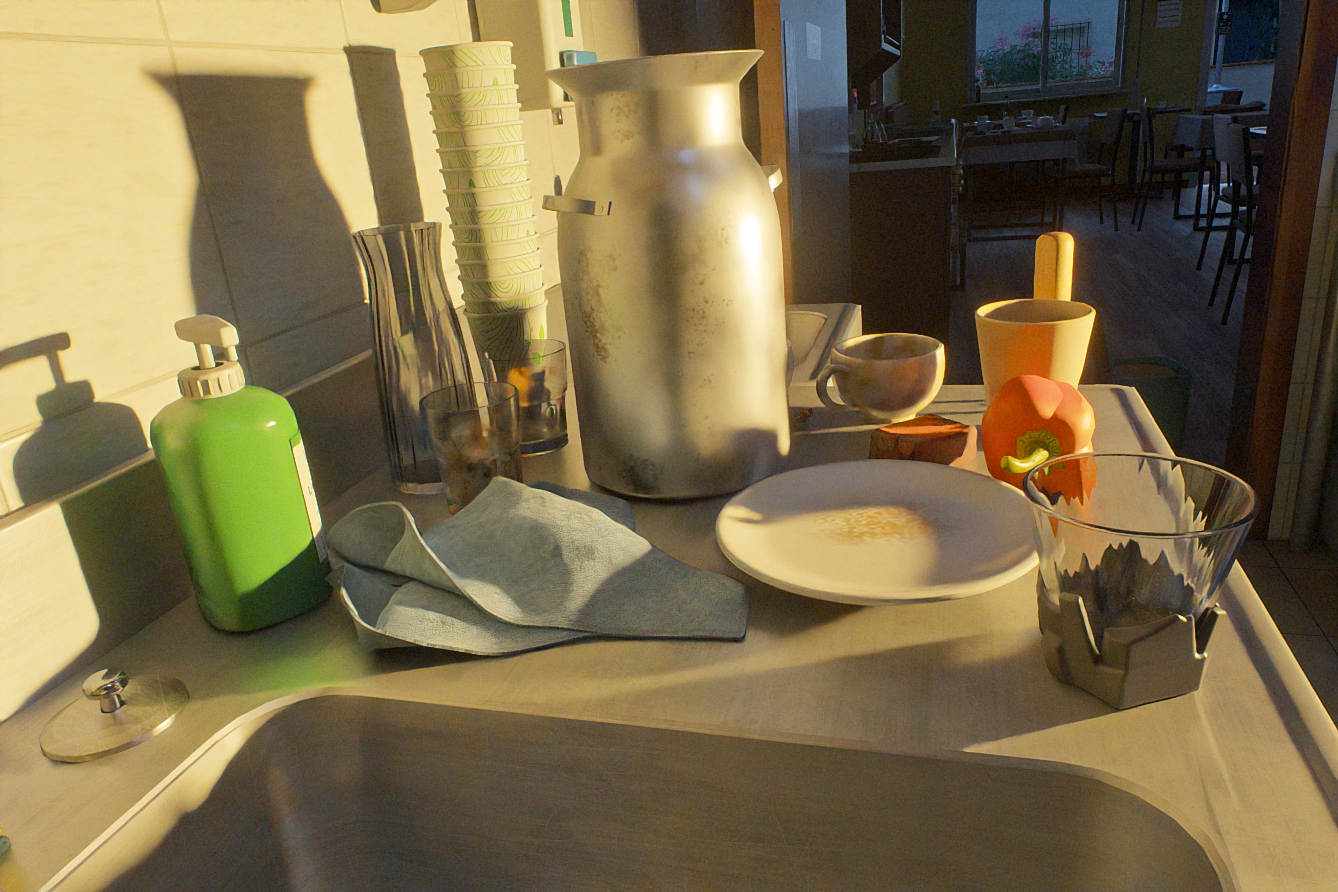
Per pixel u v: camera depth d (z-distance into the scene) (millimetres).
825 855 432
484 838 492
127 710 472
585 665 487
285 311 711
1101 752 389
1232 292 4146
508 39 971
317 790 501
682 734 434
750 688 454
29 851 392
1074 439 601
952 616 499
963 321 4709
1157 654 402
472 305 848
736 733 427
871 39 3186
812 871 437
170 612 585
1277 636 453
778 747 421
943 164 3249
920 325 3478
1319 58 1949
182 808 436
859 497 628
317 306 747
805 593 497
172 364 608
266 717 480
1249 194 3998
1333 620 1976
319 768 499
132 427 579
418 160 885
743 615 512
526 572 561
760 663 474
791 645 487
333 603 578
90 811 413
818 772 419
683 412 645
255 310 680
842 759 414
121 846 404
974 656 462
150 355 591
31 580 497
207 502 518
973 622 491
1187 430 3058
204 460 510
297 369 725
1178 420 2828
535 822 478
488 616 531
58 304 530
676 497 669
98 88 552
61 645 515
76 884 384
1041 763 389
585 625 514
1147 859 371
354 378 765
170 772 434
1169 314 4468
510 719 462
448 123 789
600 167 624
